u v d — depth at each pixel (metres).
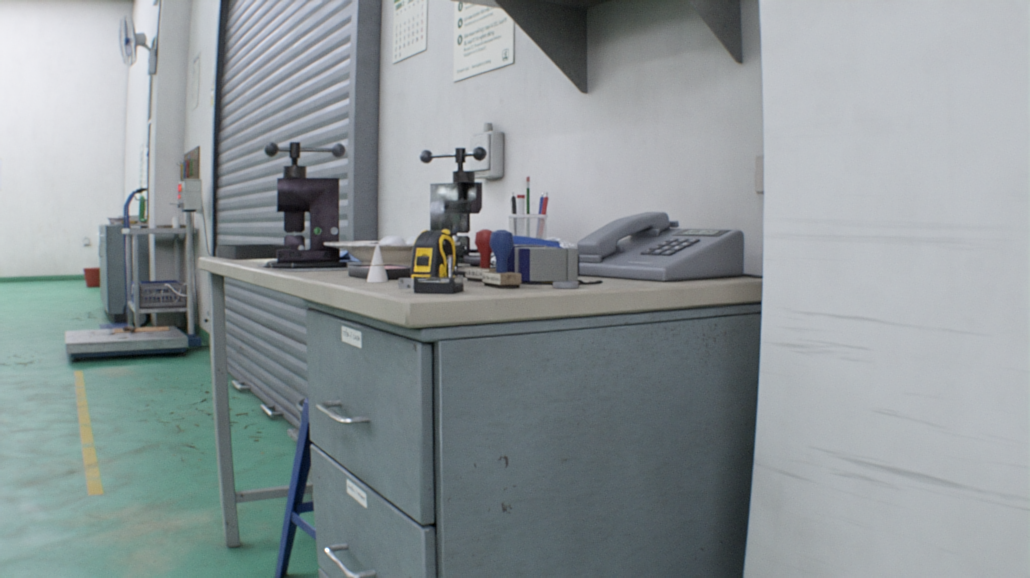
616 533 0.972
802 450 0.862
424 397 0.830
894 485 0.753
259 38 3.774
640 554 0.998
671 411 1.008
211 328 1.841
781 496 0.888
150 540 1.869
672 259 1.092
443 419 0.830
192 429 3.018
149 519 2.016
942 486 0.703
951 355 0.699
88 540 1.817
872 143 0.771
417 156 2.272
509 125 1.845
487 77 1.925
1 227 10.737
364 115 2.480
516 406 0.878
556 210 1.696
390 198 2.443
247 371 3.923
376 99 2.498
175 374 4.152
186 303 5.484
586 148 1.600
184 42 6.003
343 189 2.638
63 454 2.536
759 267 1.226
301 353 3.054
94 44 11.333
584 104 1.599
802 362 0.863
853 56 0.783
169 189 6.039
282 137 3.319
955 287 0.694
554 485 0.914
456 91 2.062
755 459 0.924
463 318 0.830
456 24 2.045
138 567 1.696
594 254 1.170
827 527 0.828
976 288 0.674
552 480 0.912
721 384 1.057
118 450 2.650
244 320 3.918
